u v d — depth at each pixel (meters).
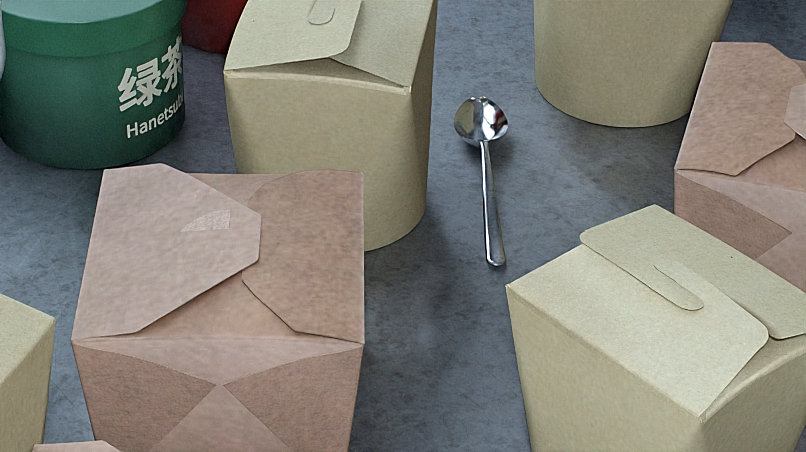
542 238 0.931
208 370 0.737
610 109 1.009
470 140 0.982
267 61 0.856
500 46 1.083
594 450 0.725
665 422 0.687
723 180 0.829
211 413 0.751
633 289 0.722
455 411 0.824
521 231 0.936
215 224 0.776
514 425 0.818
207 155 0.983
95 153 0.962
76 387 0.830
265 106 0.868
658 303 0.715
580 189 0.967
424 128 0.916
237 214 0.782
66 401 0.822
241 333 0.729
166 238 0.771
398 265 0.910
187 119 1.011
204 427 0.755
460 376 0.844
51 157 0.965
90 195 0.950
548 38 1.001
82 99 0.942
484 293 0.894
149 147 0.976
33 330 0.700
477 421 0.819
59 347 0.852
